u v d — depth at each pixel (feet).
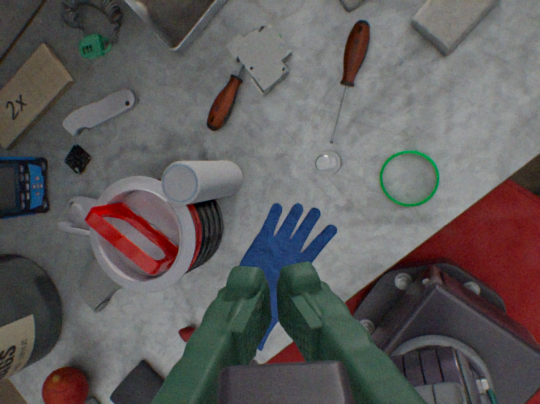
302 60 2.132
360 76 2.071
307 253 2.246
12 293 2.427
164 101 2.350
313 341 0.644
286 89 2.171
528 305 2.508
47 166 2.592
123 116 2.426
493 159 1.969
